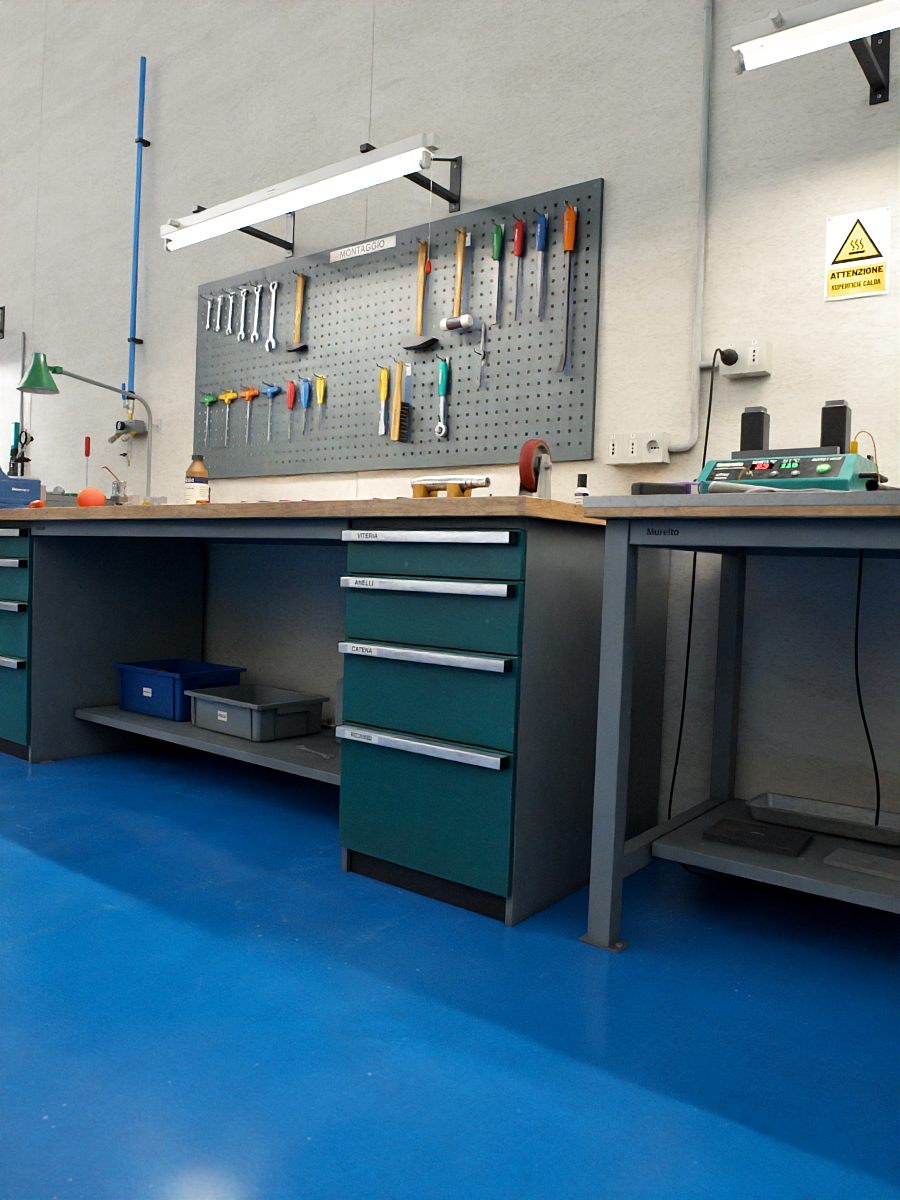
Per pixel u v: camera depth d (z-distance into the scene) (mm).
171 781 2916
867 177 2094
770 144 2235
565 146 2604
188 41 3730
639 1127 1173
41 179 4501
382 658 2022
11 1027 1357
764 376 2255
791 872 1698
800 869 1717
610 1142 1139
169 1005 1453
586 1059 1339
